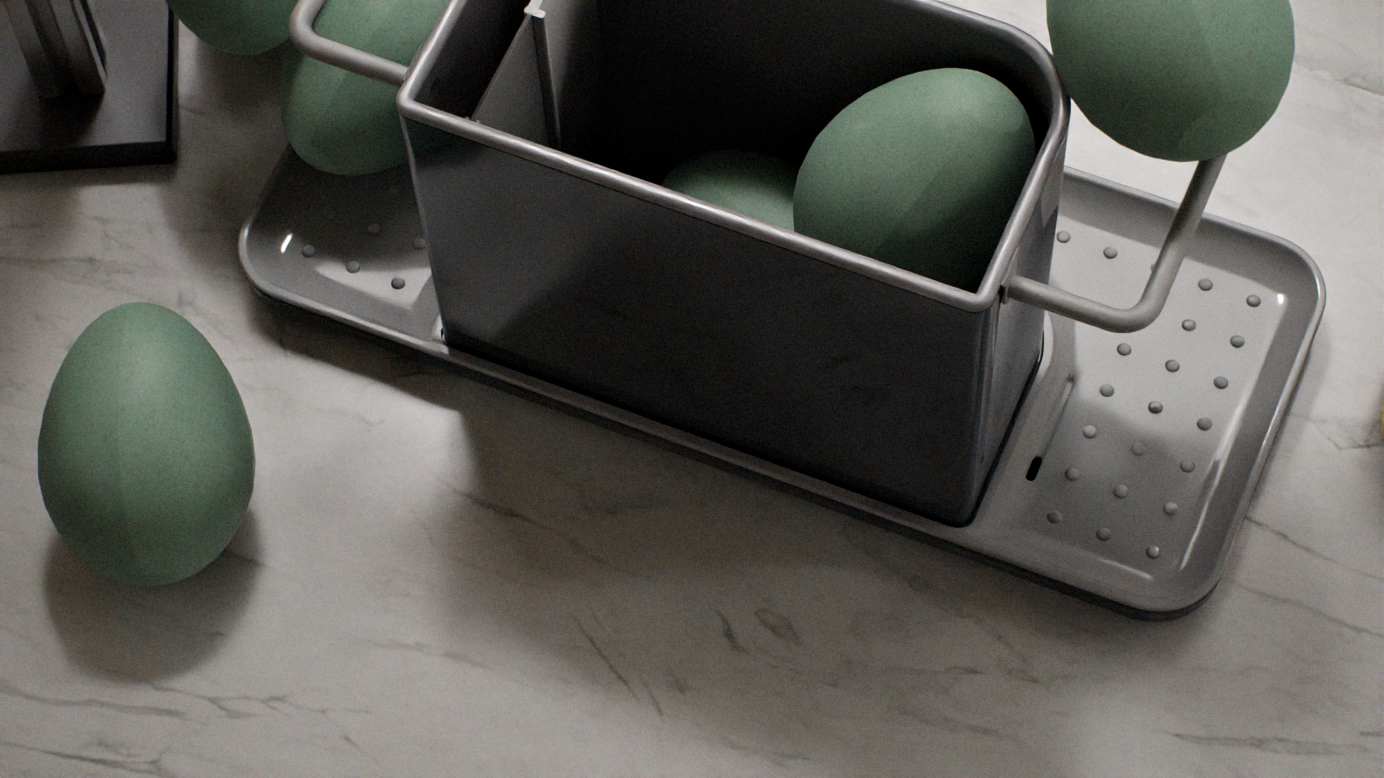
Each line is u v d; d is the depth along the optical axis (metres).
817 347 0.854
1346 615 0.915
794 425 0.899
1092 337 0.946
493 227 0.869
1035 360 0.930
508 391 0.945
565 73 0.895
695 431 0.927
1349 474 0.936
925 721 0.904
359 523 0.936
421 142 0.844
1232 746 0.898
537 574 0.927
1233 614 0.916
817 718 0.905
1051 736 0.901
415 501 0.939
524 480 0.941
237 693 0.912
